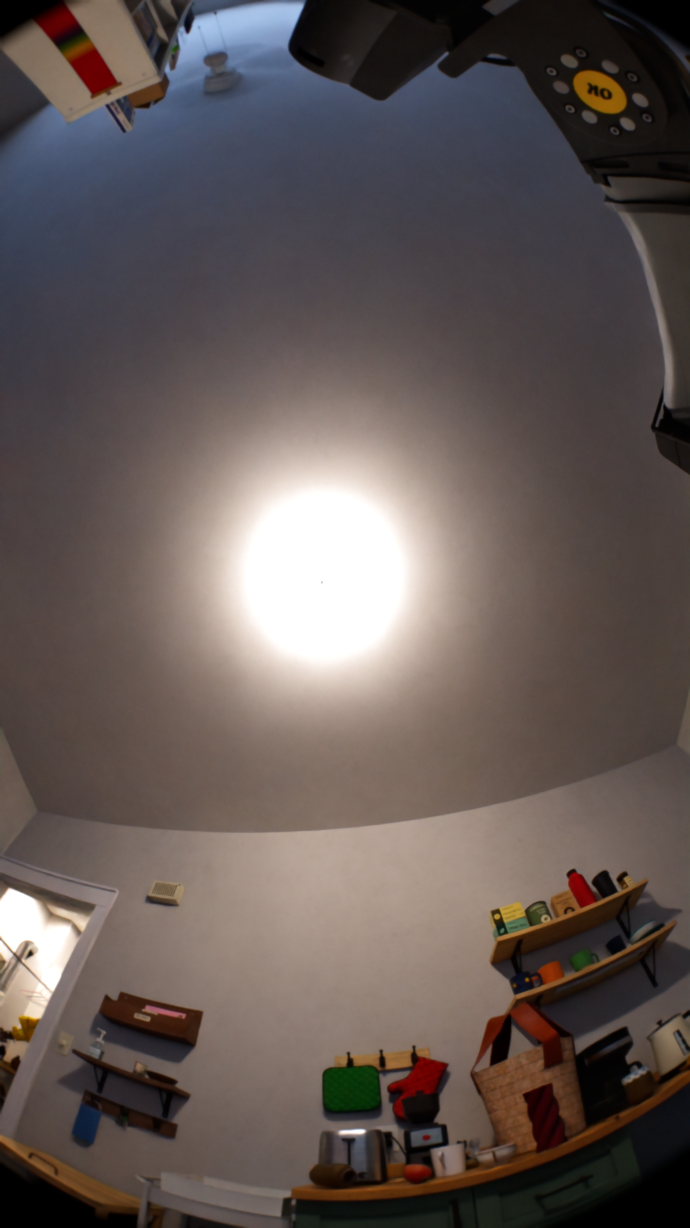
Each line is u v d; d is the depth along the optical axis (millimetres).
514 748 1923
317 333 1494
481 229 1344
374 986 1086
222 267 1406
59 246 1295
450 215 1330
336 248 1392
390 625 1772
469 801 1996
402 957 1204
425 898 1489
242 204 1316
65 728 1913
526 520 1668
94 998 895
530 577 1724
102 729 1906
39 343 1441
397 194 1306
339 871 1724
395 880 1624
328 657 1804
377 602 1750
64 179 1141
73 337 1450
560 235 1317
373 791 1969
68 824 2001
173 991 1032
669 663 1833
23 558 1697
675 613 1765
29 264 1301
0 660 1828
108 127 1036
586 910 1025
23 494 1622
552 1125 219
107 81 334
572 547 1692
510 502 1651
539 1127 232
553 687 1848
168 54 370
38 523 1658
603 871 1201
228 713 1869
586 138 55
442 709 1864
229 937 1346
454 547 1697
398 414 1575
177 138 1147
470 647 1796
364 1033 883
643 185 58
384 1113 543
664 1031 370
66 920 2395
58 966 1942
